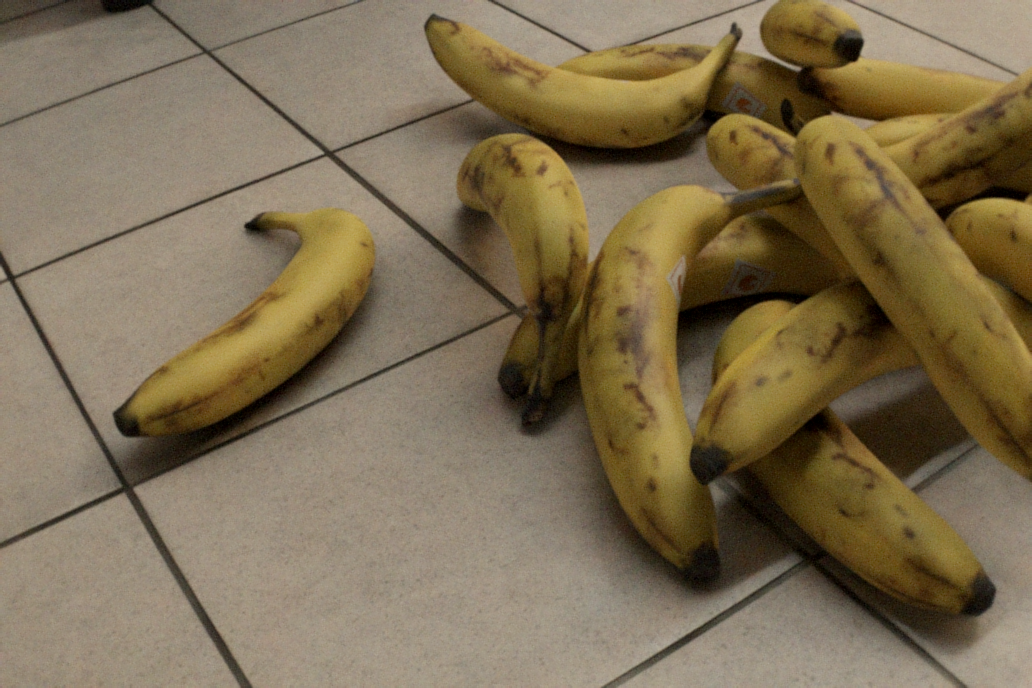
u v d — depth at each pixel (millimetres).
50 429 543
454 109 756
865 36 804
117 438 535
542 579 454
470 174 582
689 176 673
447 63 718
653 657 424
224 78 822
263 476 509
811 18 592
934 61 769
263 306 543
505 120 739
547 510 482
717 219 522
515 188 519
